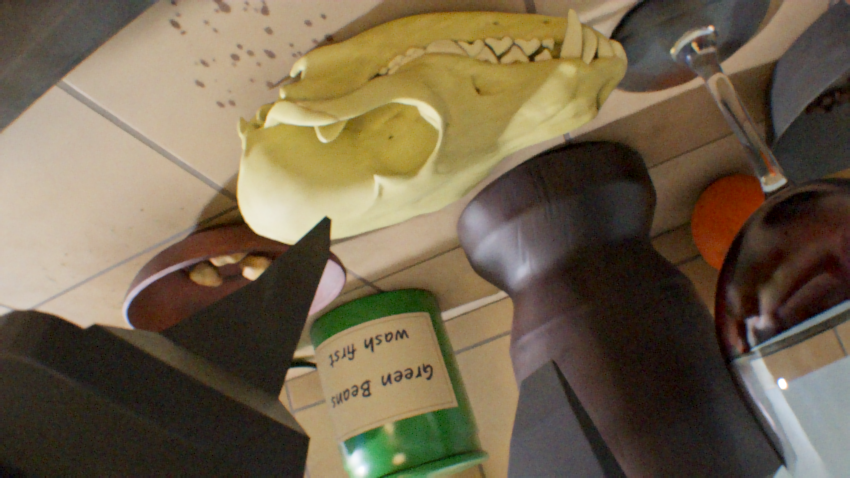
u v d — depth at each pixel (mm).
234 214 304
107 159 237
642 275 319
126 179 253
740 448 276
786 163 382
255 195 225
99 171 242
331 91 214
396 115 220
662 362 292
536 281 343
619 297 311
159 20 188
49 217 257
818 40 288
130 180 254
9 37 138
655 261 331
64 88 198
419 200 219
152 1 143
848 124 397
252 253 334
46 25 137
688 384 287
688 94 331
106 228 279
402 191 210
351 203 215
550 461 135
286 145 219
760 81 341
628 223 342
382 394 422
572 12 199
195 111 231
